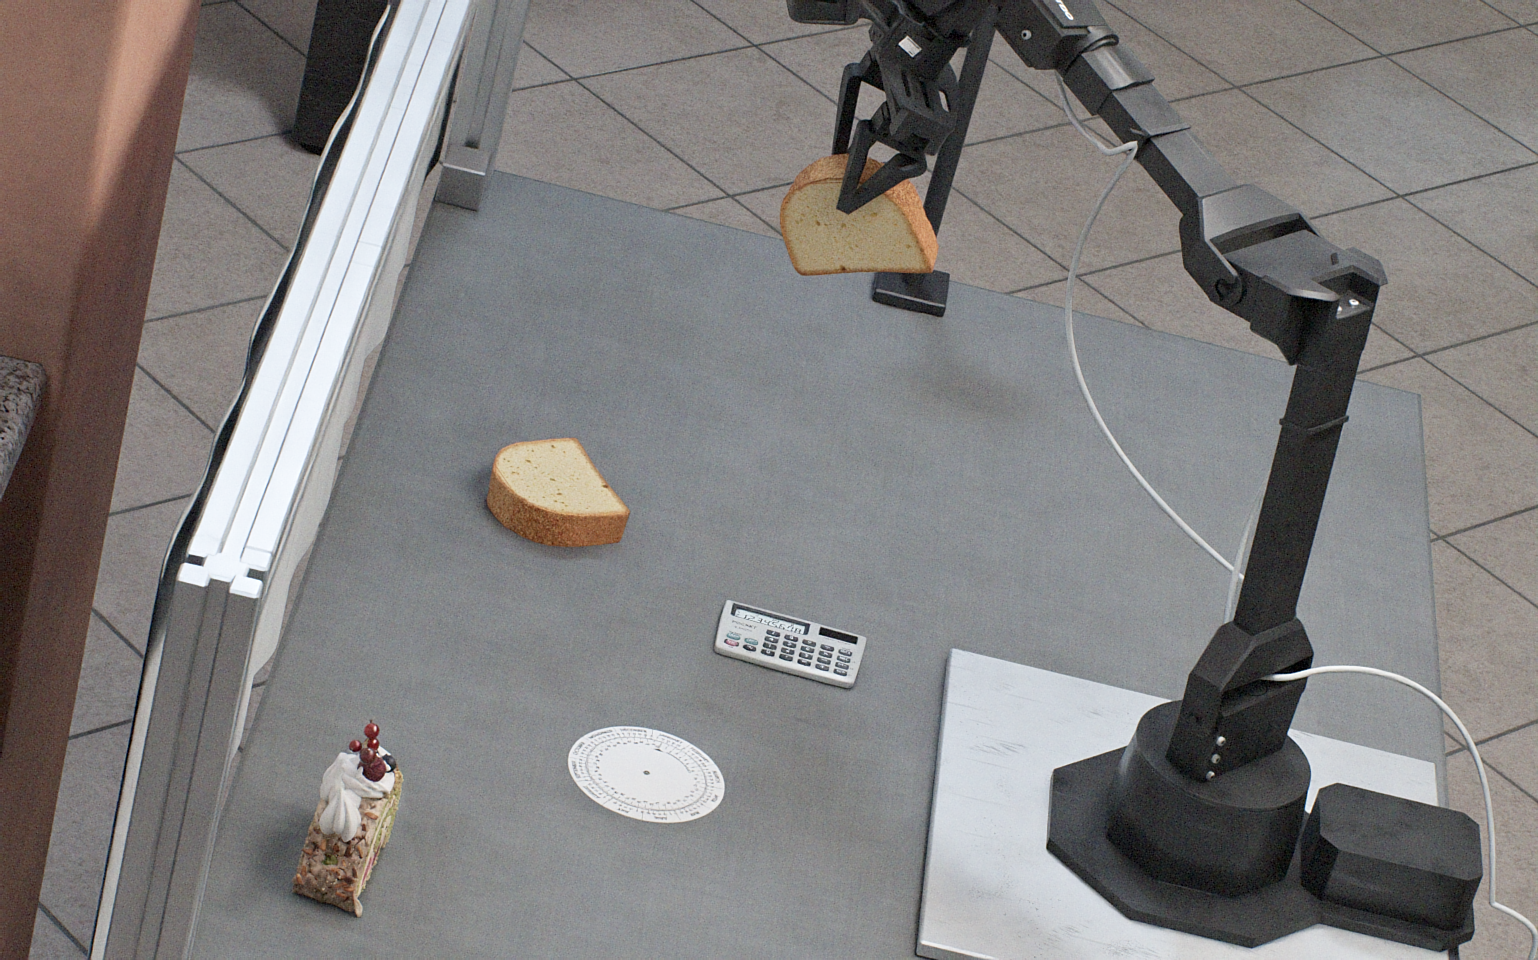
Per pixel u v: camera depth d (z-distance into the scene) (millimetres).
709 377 3542
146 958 2279
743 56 5770
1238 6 6257
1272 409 3706
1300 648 3047
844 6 3037
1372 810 3110
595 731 3096
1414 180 5910
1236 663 2999
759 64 5761
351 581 3185
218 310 4939
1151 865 3061
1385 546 3558
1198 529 3514
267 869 2884
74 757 4196
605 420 3450
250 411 2290
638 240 3705
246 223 5116
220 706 2185
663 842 3006
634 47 5721
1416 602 3496
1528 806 4691
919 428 3549
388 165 2544
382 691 3080
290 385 2337
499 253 3634
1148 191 5706
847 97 3135
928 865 3032
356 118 2584
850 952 2950
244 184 5191
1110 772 3159
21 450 2719
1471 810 4660
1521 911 4524
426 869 2922
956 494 3476
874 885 3019
